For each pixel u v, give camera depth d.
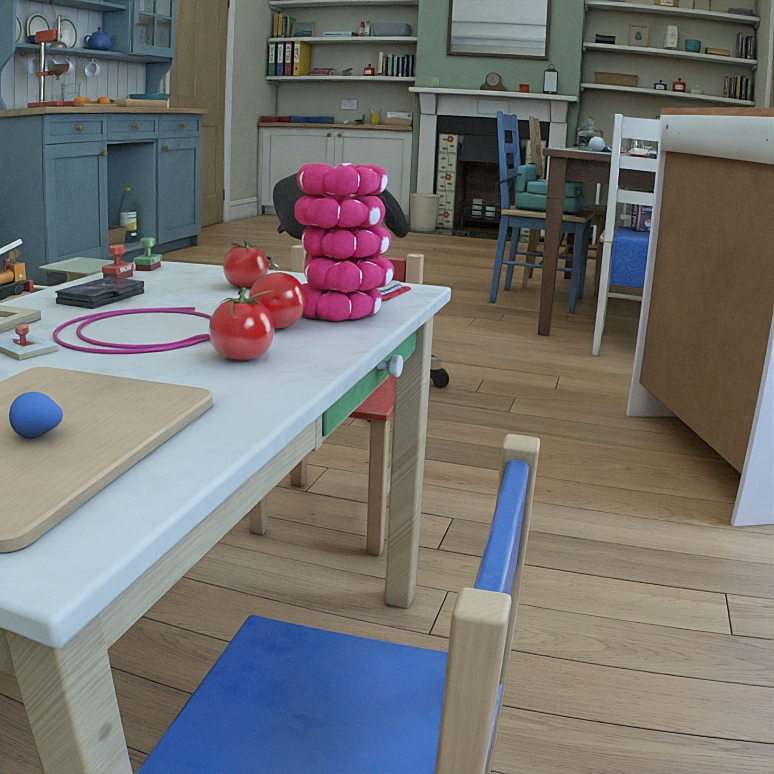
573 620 1.269
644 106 5.802
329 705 0.650
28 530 0.411
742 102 5.367
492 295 3.609
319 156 6.357
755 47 5.352
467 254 4.997
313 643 0.736
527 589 1.363
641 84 5.755
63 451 0.513
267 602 1.289
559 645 1.202
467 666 0.407
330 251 0.910
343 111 6.528
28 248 3.543
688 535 1.560
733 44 5.434
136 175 4.351
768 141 1.447
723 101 5.431
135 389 0.642
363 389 0.922
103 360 0.754
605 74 5.630
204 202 5.773
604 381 2.556
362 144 6.223
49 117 3.337
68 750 0.417
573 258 3.420
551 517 1.630
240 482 0.548
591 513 1.651
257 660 0.704
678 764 0.934
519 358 2.768
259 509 1.489
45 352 0.766
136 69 4.565
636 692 1.085
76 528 0.438
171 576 0.537
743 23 5.347
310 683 0.677
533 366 2.683
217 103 5.697
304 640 0.739
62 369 0.684
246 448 0.567
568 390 2.451
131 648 1.135
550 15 5.472
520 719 1.033
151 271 1.209
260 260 1.085
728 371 1.680
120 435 0.547
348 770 0.574
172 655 1.130
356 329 0.907
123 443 0.533
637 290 4.154
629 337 3.143
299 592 1.324
